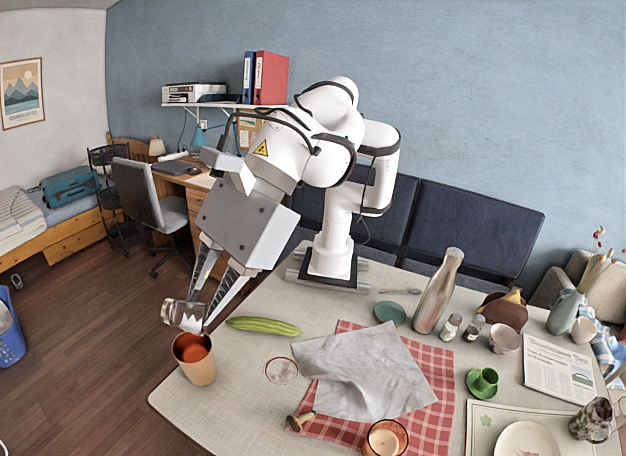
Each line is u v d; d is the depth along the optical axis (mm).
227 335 570
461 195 1292
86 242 1804
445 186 1334
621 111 753
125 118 2442
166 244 2081
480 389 450
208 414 388
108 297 1420
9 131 1477
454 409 420
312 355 546
